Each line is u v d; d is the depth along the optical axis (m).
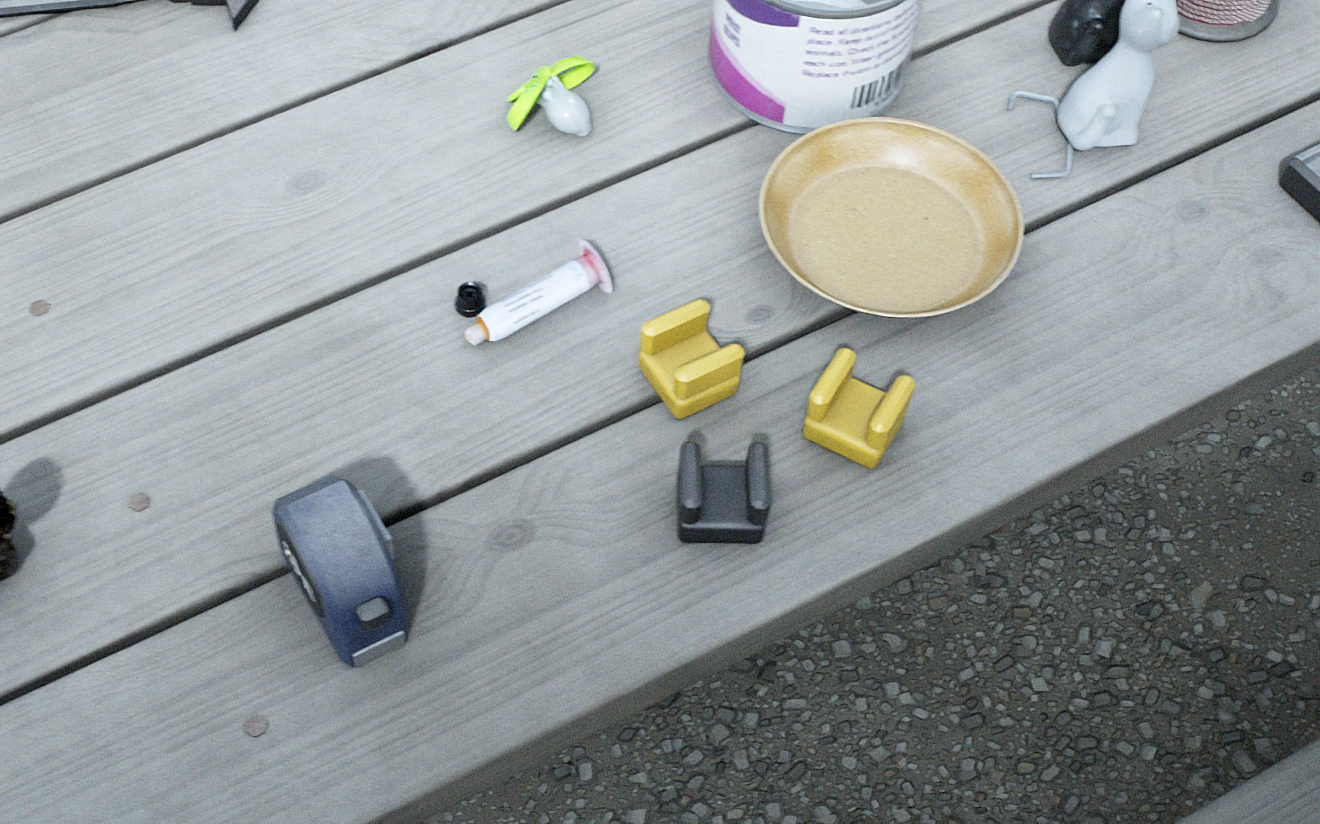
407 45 1.114
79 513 0.938
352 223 1.039
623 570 0.919
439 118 1.082
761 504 0.893
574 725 0.885
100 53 1.113
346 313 1.006
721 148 1.069
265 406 0.973
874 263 1.017
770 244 0.997
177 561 0.923
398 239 1.033
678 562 0.921
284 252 1.028
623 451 0.956
